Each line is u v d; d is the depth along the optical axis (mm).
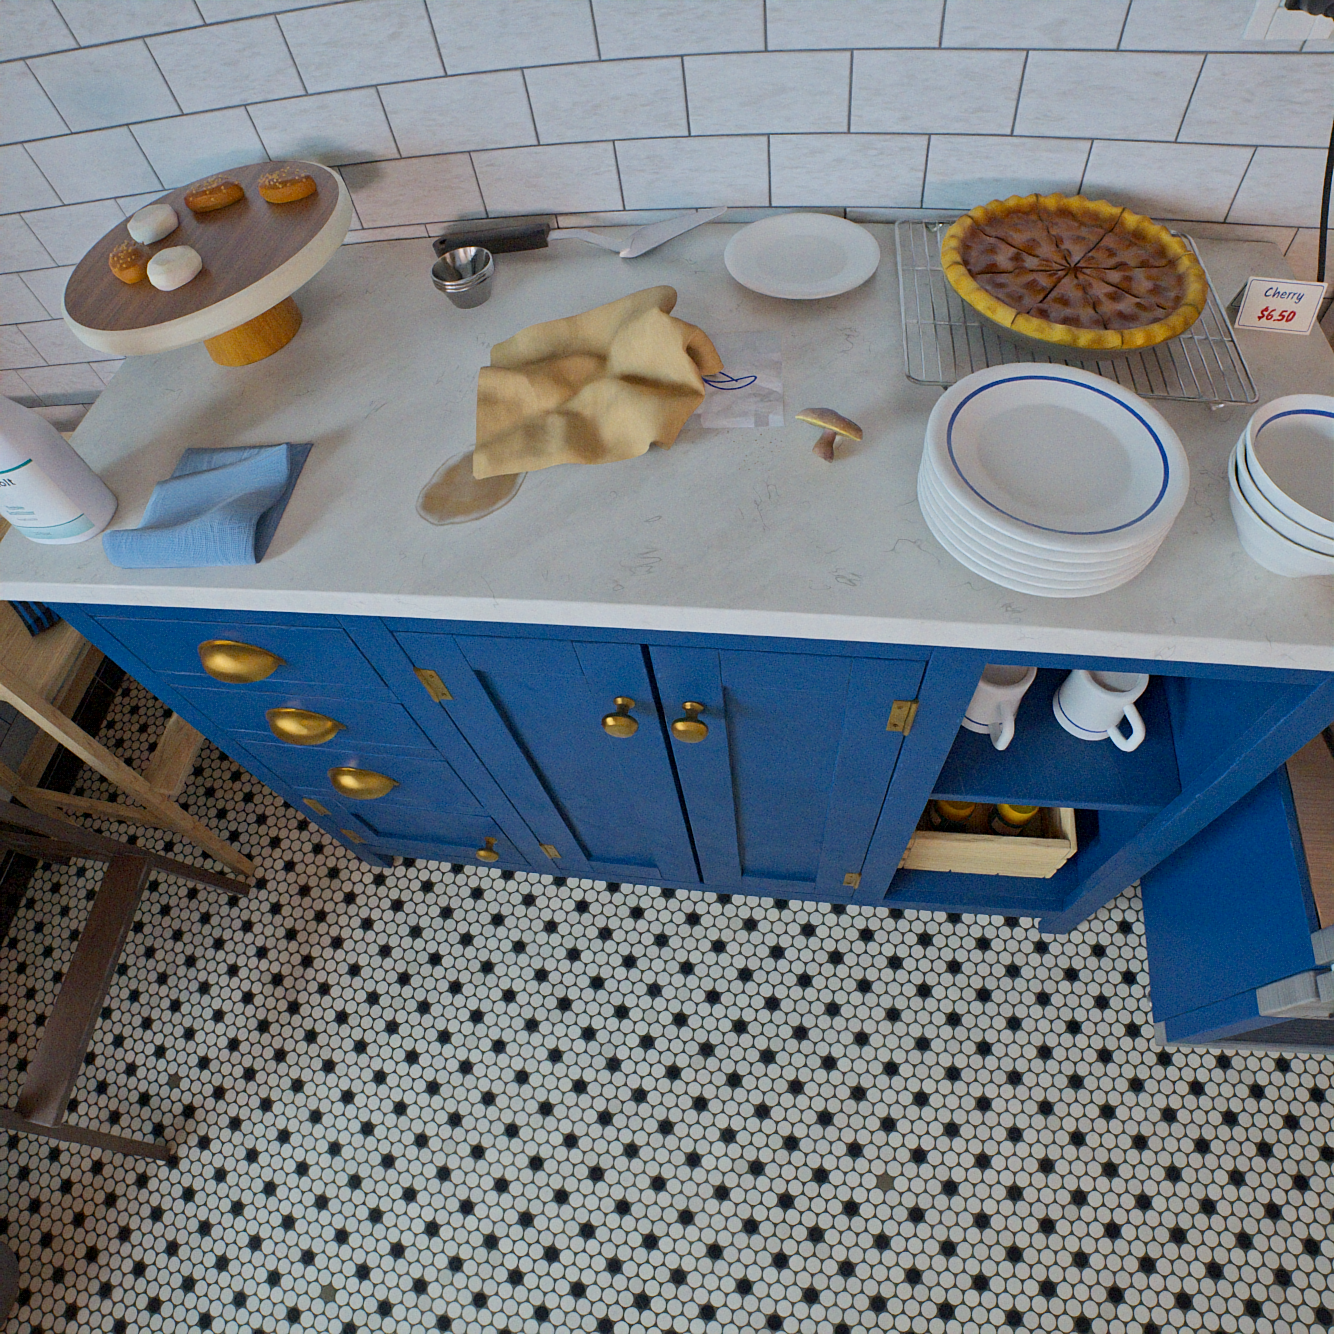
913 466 622
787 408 669
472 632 696
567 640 688
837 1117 1174
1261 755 687
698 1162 1164
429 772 1000
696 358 681
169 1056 1322
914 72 671
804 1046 1233
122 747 1669
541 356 730
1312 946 760
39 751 1453
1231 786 747
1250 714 728
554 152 786
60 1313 1124
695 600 580
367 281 852
